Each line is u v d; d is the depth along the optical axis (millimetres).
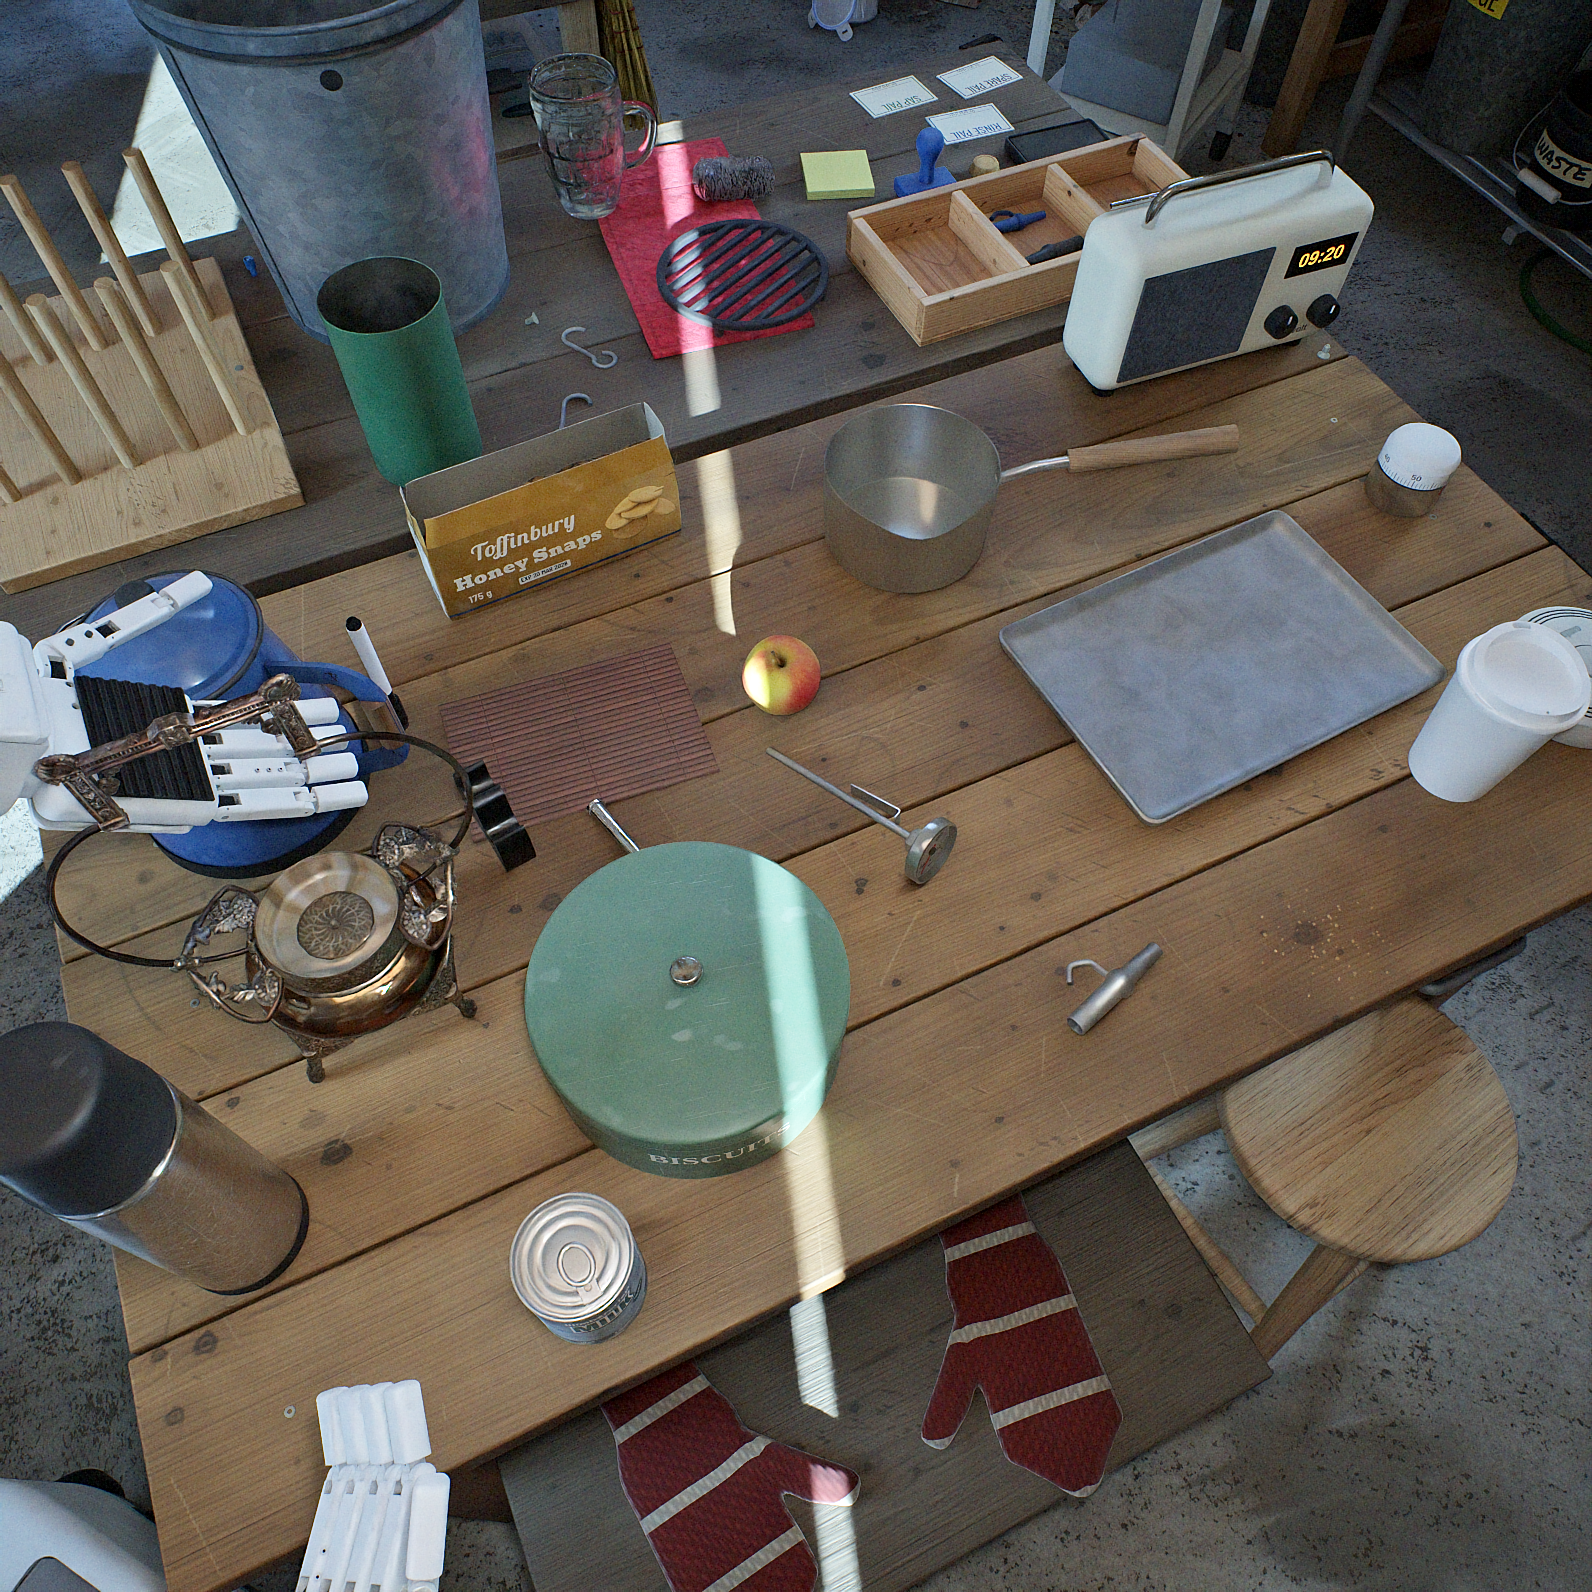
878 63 2894
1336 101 2829
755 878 791
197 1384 710
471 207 1164
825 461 996
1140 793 928
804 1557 912
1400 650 1003
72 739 613
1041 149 1420
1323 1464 1357
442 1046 820
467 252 1191
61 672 639
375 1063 813
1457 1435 1374
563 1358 720
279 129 1023
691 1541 916
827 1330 1009
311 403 1196
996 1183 776
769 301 1278
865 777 937
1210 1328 1013
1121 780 934
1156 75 2309
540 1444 963
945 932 869
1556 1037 1625
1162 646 1003
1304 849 908
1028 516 1085
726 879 790
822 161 1405
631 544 1045
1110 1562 1306
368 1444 508
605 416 987
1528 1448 1368
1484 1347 1423
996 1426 966
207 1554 666
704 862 797
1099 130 1441
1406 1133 1113
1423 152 2723
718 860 798
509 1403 707
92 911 870
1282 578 1044
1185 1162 1532
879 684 984
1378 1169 1095
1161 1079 813
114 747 575
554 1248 677
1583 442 2233
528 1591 1286
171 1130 586
